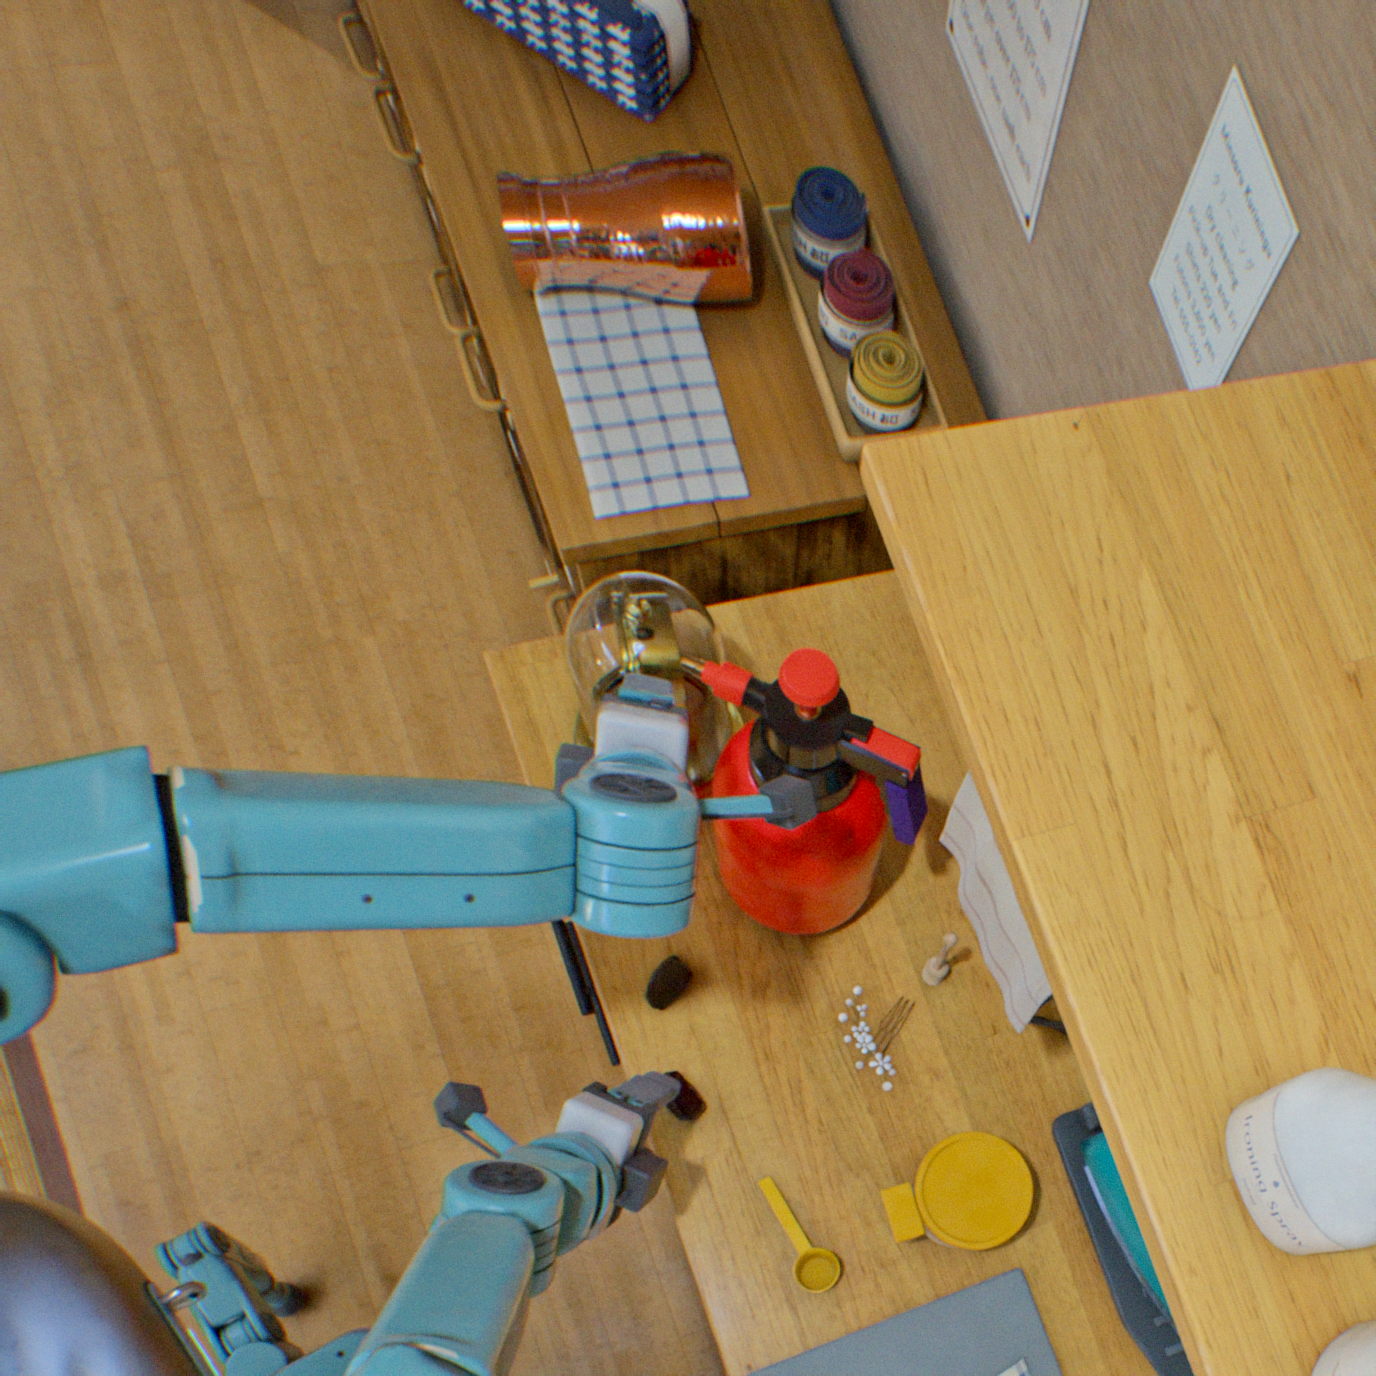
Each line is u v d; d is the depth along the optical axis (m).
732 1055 0.999
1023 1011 0.757
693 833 0.586
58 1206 0.780
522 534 1.899
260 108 1.915
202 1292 0.812
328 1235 1.672
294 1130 1.684
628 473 1.007
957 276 1.084
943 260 1.101
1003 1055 1.053
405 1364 0.507
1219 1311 0.503
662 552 1.041
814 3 1.128
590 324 1.021
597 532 0.995
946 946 0.960
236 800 0.473
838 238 1.030
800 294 1.068
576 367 1.011
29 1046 1.625
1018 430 0.551
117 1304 0.750
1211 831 0.540
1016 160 0.915
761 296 1.065
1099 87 0.787
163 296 1.831
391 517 1.856
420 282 1.929
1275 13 0.622
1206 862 0.537
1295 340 0.688
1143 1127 0.509
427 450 1.886
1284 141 0.645
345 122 1.944
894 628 1.096
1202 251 0.739
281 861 0.486
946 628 0.526
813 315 1.067
